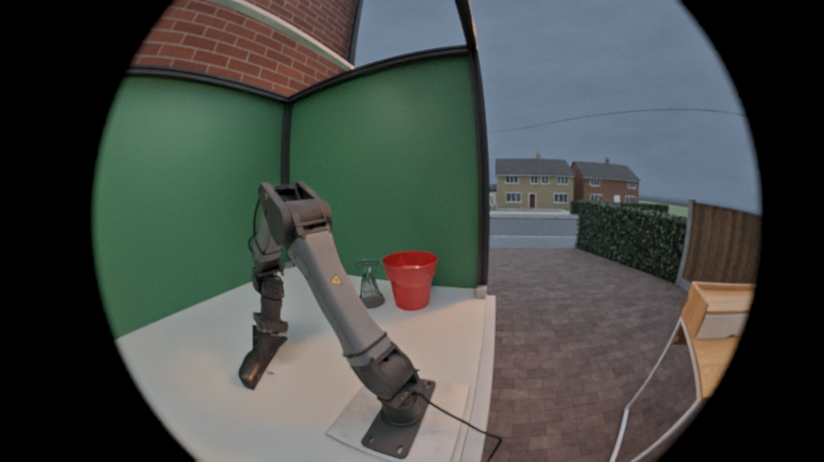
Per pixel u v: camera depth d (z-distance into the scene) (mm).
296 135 958
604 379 833
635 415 394
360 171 873
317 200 312
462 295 756
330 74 1276
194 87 376
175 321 310
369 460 165
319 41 1073
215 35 360
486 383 345
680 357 521
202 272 526
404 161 814
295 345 436
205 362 242
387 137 819
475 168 745
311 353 419
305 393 288
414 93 763
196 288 482
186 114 386
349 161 882
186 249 459
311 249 260
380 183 854
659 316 1146
